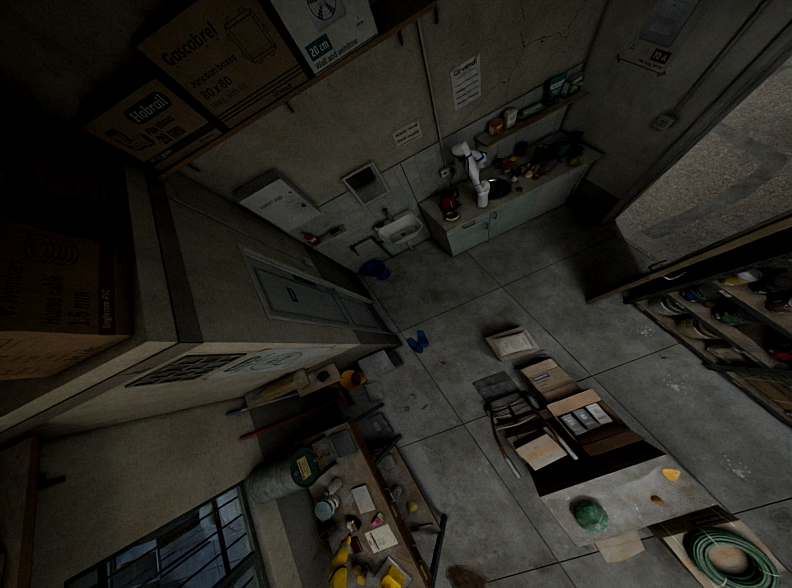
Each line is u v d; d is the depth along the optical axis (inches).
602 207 101.89
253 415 79.49
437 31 51.30
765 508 71.19
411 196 95.43
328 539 71.01
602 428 81.62
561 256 109.63
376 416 107.98
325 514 69.20
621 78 66.55
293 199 69.81
